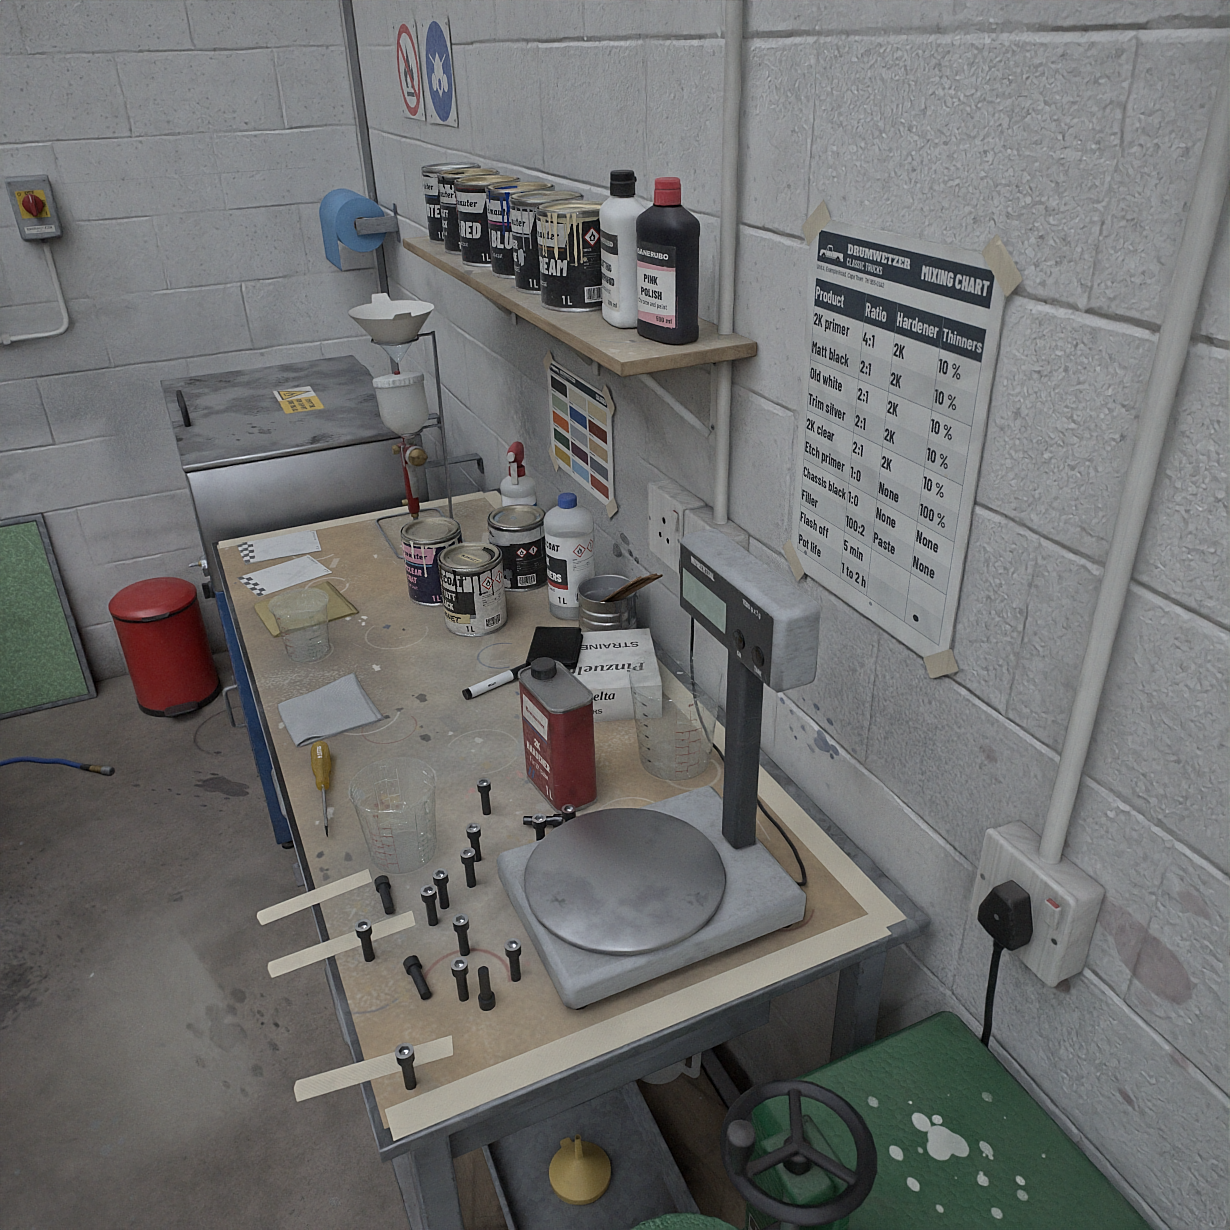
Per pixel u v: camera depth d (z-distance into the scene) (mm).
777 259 1203
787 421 1262
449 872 1279
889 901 1219
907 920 1194
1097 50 766
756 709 1133
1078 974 1012
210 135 2835
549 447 2074
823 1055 1568
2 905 2490
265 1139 1940
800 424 1228
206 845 2661
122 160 2773
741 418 1361
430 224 1943
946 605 1059
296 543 2130
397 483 2322
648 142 1423
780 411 1271
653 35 1344
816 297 1142
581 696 1315
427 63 2226
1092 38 768
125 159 2774
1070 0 778
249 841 2671
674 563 1554
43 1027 2175
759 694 1124
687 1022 1078
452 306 2494
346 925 1205
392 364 3245
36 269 2798
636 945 1086
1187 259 711
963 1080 1043
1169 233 746
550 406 2006
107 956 2342
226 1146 1930
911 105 952
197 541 3307
